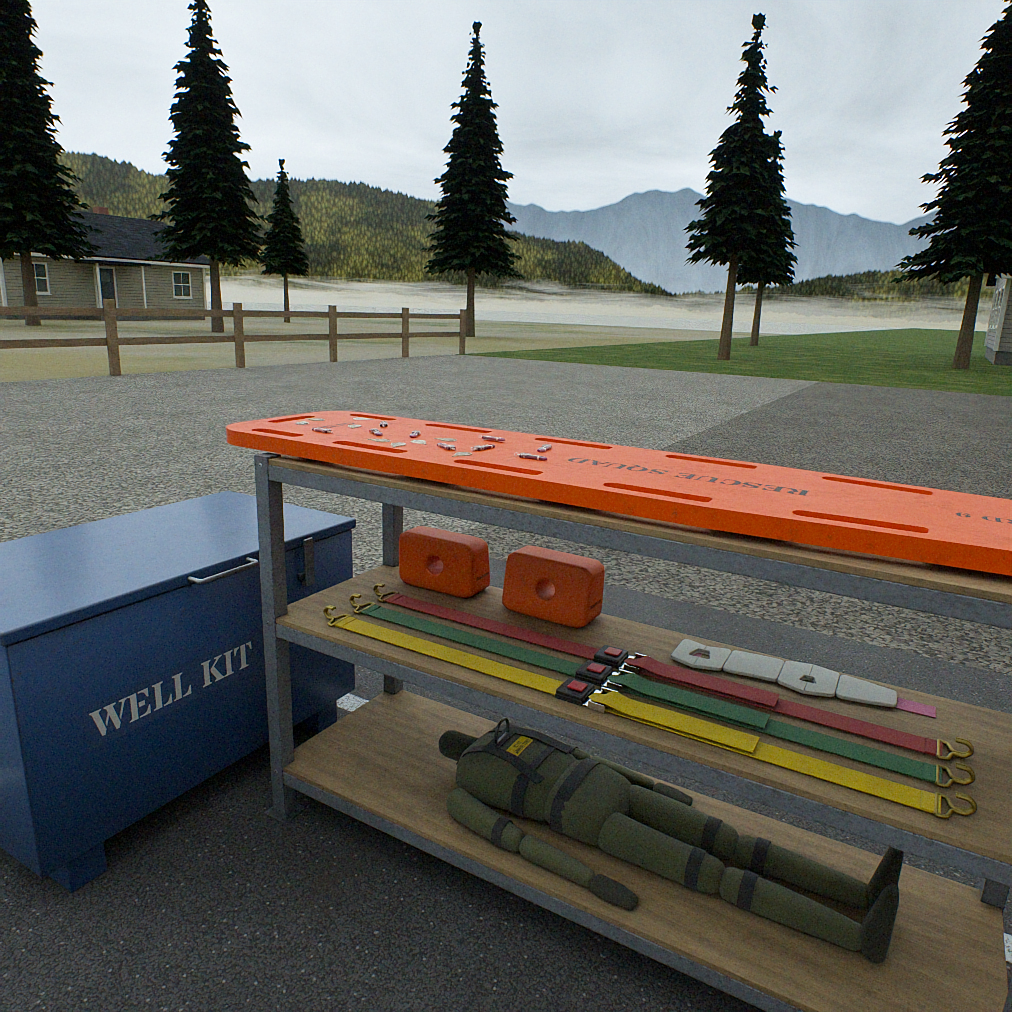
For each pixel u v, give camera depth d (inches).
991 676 103.33
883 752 47.43
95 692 58.32
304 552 75.11
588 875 55.22
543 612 66.23
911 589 38.44
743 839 57.95
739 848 57.59
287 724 68.24
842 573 40.05
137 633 60.77
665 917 53.03
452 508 52.53
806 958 49.90
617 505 46.78
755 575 42.48
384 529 78.17
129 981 52.47
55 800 56.77
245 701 72.31
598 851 59.40
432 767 69.54
